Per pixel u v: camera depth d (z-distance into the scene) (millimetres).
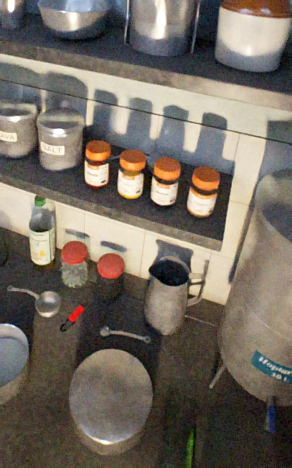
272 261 611
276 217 608
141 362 894
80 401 745
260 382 697
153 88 883
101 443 686
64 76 959
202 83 581
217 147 874
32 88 1002
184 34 655
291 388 674
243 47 596
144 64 614
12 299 1030
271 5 565
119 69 623
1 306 1006
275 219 605
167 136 910
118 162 906
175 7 623
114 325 982
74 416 720
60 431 746
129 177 754
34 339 928
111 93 928
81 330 962
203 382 857
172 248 1044
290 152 815
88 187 809
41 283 1088
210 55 687
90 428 701
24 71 998
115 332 953
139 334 963
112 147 967
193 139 888
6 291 1052
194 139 888
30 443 721
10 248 1202
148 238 1061
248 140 840
